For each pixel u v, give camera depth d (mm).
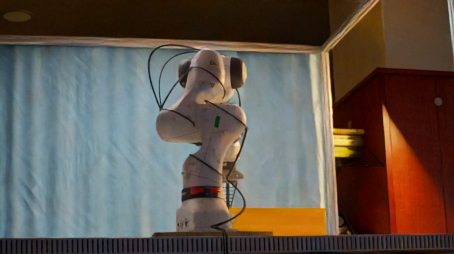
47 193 3381
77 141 3440
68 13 5540
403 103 4163
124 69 3536
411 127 4151
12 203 3314
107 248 2096
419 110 4177
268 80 3672
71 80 3468
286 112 3674
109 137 3476
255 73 3663
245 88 3646
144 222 3433
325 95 3671
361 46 4600
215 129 2345
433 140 4168
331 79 7286
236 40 6233
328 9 5687
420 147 4144
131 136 3490
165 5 5503
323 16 5814
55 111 3425
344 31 3467
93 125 3456
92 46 3508
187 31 6002
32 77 3420
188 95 2416
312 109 3691
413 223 4069
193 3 5493
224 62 2631
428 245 2304
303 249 2214
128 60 3543
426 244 2300
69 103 3448
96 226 3390
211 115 2352
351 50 4756
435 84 4223
